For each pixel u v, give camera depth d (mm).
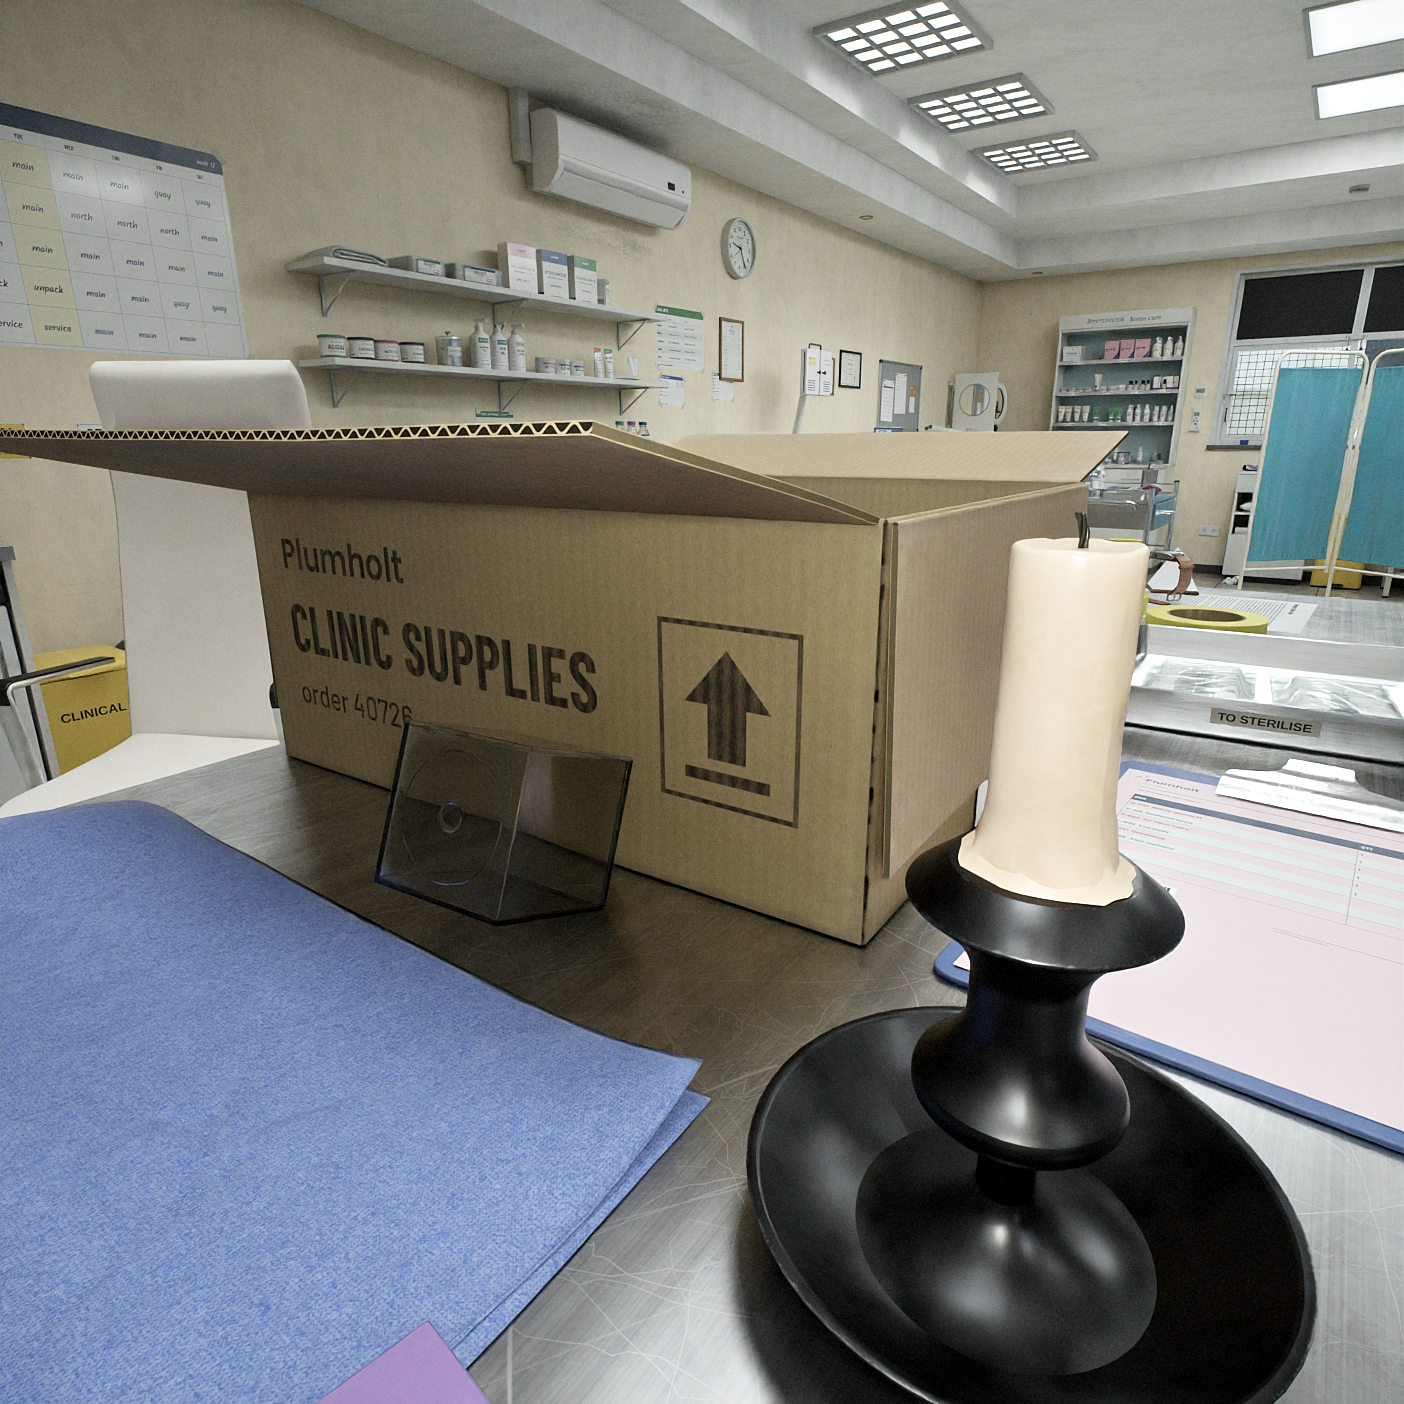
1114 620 189
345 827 527
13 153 2304
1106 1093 226
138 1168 276
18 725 1750
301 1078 315
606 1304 236
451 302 3464
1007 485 647
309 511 555
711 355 4887
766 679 394
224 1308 232
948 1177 264
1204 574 7470
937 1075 234
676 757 435
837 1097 292
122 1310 231
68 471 2518
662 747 438
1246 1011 350
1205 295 7065
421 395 3422
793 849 408
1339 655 831
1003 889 208
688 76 3695
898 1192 266
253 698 2005
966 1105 224
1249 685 794
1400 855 479
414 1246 248
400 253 3252
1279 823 519
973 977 230
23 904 420
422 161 3263
